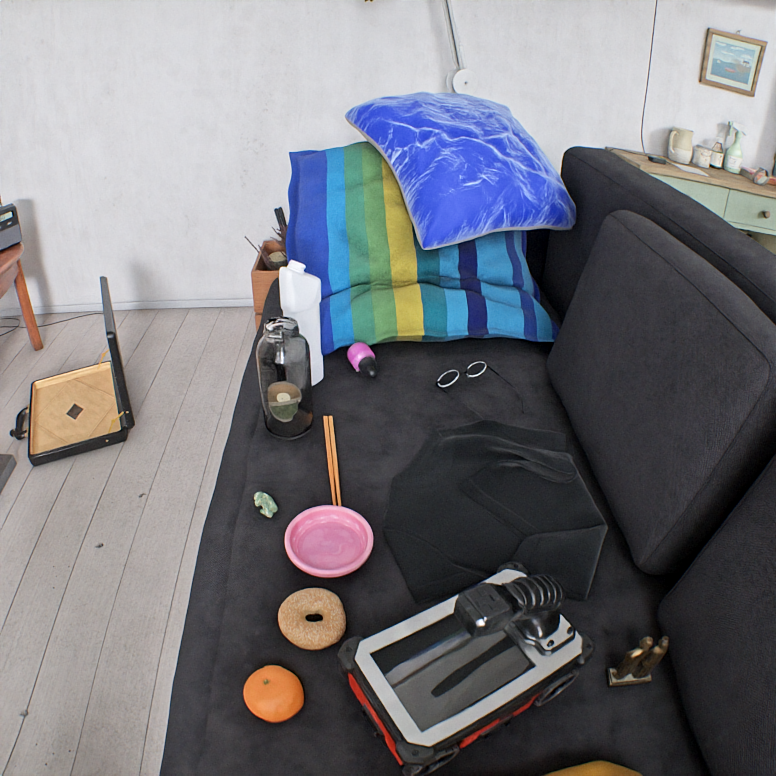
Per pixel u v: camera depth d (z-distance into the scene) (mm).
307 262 1251
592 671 593
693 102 1797
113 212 2033
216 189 2012
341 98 1834
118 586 1146
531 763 498
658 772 466
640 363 745
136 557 1222
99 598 1111
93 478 1434
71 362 1928
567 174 1337
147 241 2117
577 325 948
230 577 719
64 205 1992
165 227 2088
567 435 978
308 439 961
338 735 535
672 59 1700
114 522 1308
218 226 2101
